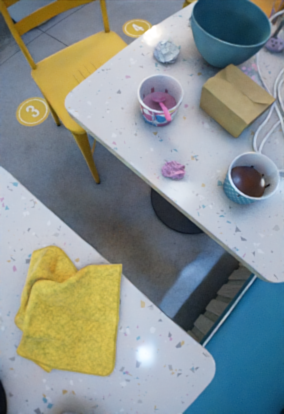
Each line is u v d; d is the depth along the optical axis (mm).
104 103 584
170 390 421
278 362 696
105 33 1043
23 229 500
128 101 586
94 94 591
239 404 663
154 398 417
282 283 761
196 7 535
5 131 1415
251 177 518
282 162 545
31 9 1440
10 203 515
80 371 428
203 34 501
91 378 426
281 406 661
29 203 516
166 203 1272
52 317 431
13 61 1569
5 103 1470
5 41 1632
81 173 1345
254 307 742
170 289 1182
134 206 1294
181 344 444
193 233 1238
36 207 513
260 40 553
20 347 427
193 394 419
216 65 589
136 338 447
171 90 559
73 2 872
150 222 1271
